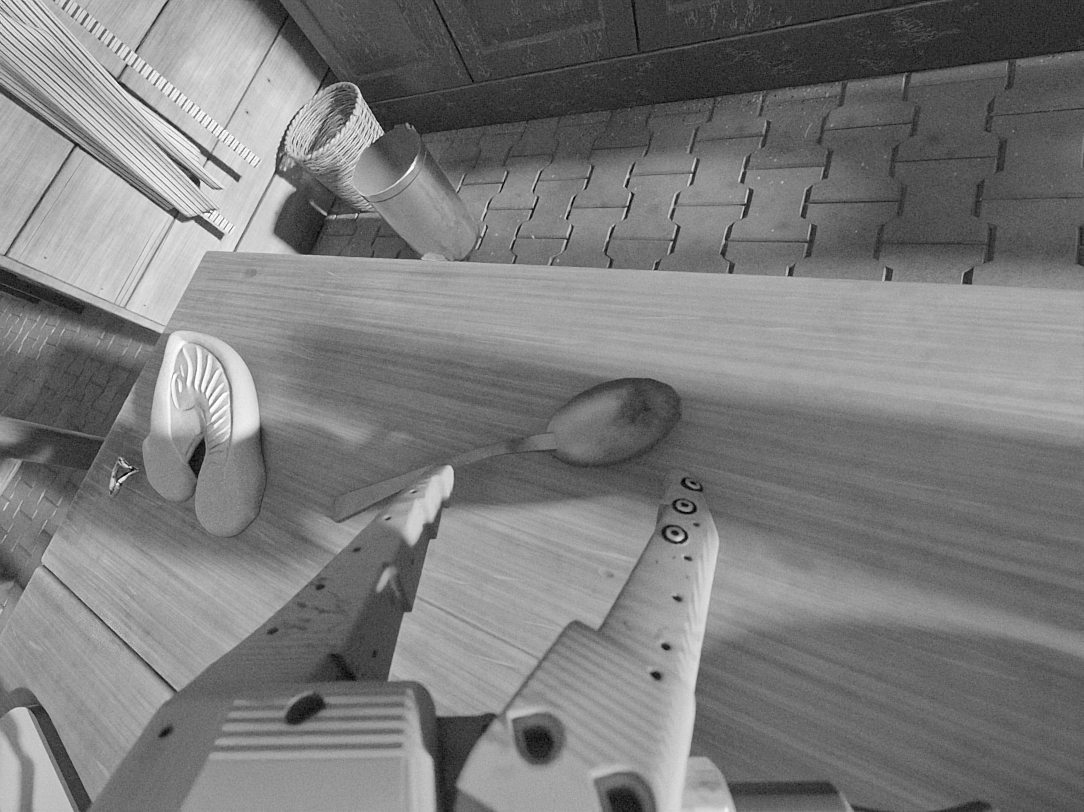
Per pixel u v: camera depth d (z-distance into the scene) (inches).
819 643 3.66
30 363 86.12
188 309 9.50
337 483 6.27
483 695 4.57
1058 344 3.67
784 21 35.09
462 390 5.94
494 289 6.29
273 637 2.70
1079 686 3.05
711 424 4.55
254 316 8.43
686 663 2.42
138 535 7.67
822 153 36.38
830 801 2.03
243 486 6.57
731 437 4.43
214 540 6.89
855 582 3.70
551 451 4.90
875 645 3.52
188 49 44.13
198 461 7.68
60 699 7.10
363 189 39.84
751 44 37.25
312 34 49.97
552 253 44.06
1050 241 28.42
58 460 13.85
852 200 34.28
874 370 4.13
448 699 4.70
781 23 35.28
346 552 3.39
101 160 39.57
